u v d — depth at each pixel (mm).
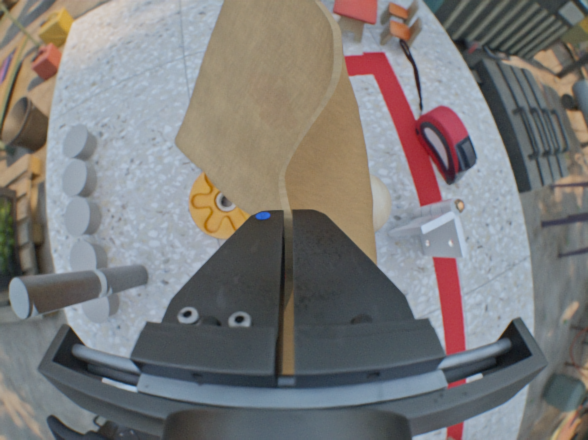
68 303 128
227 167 248
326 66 124
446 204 229
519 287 304
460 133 250
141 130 280
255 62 160
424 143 296
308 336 55
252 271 85
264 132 194
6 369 854
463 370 61
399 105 306
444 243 246
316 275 83
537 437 1116
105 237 268
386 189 174
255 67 163
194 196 260
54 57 936
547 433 1129
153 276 270
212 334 56
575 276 1231
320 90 139
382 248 290
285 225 124
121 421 51
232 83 185
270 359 50
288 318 120
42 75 966
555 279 1202
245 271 85
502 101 450
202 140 246
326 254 92
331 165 131
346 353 51
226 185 255
